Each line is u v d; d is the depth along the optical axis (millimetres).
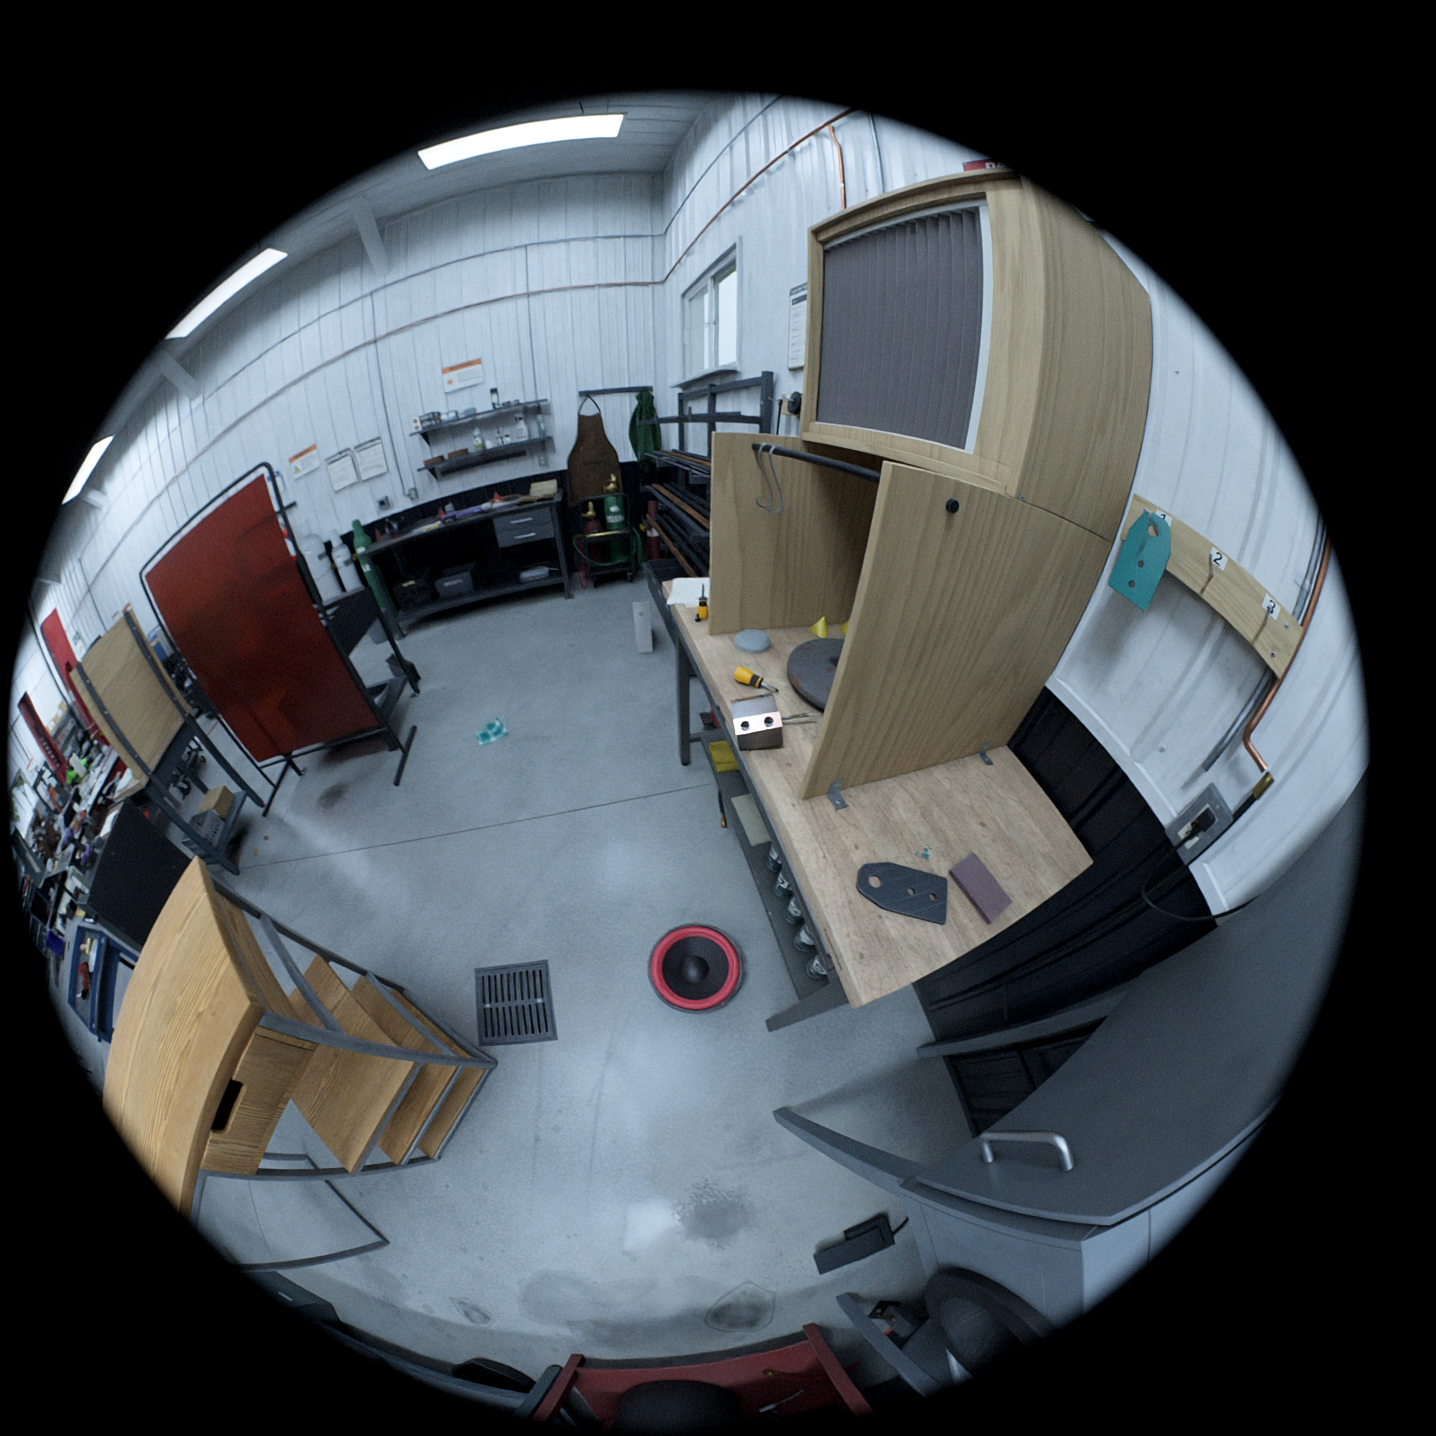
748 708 686
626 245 1304
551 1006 1155
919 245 156
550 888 1460
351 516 2437
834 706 483
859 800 632
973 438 322
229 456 1234
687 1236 626
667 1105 945
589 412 2533
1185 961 218
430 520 2713
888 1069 973
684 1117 918
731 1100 954
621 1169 791
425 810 1702
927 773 669
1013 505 298
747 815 1454
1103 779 492
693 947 1230
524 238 1018
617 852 1574
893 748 593
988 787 643
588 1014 1144
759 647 919
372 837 1582
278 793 1749
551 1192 710
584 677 2387
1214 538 152
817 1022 1113
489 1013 1117
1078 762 547
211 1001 243
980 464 323
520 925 1351
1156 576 260
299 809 1673
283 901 1282
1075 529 325
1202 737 269
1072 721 549
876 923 488
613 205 898
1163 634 313
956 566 355
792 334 875
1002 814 599
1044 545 344
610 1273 509
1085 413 189
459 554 3158
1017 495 288
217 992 258
